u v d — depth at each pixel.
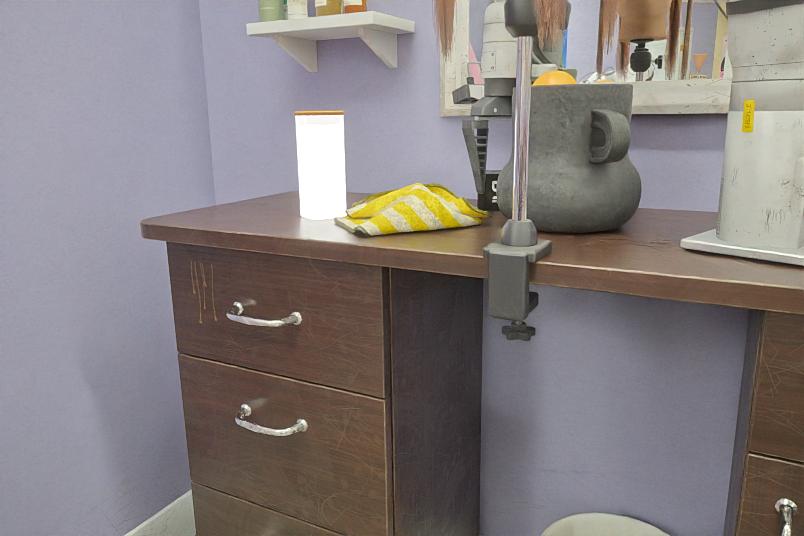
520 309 0.684
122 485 1.331
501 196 0.866
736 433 0.959
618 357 1.112
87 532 1.266
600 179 0.792
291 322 0.897
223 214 1.037
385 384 0.864
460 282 1.064
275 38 1.167
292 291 0.903
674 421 1.090
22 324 1.108
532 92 0.811
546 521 1.250
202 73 1.414
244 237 0.878
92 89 1.182
